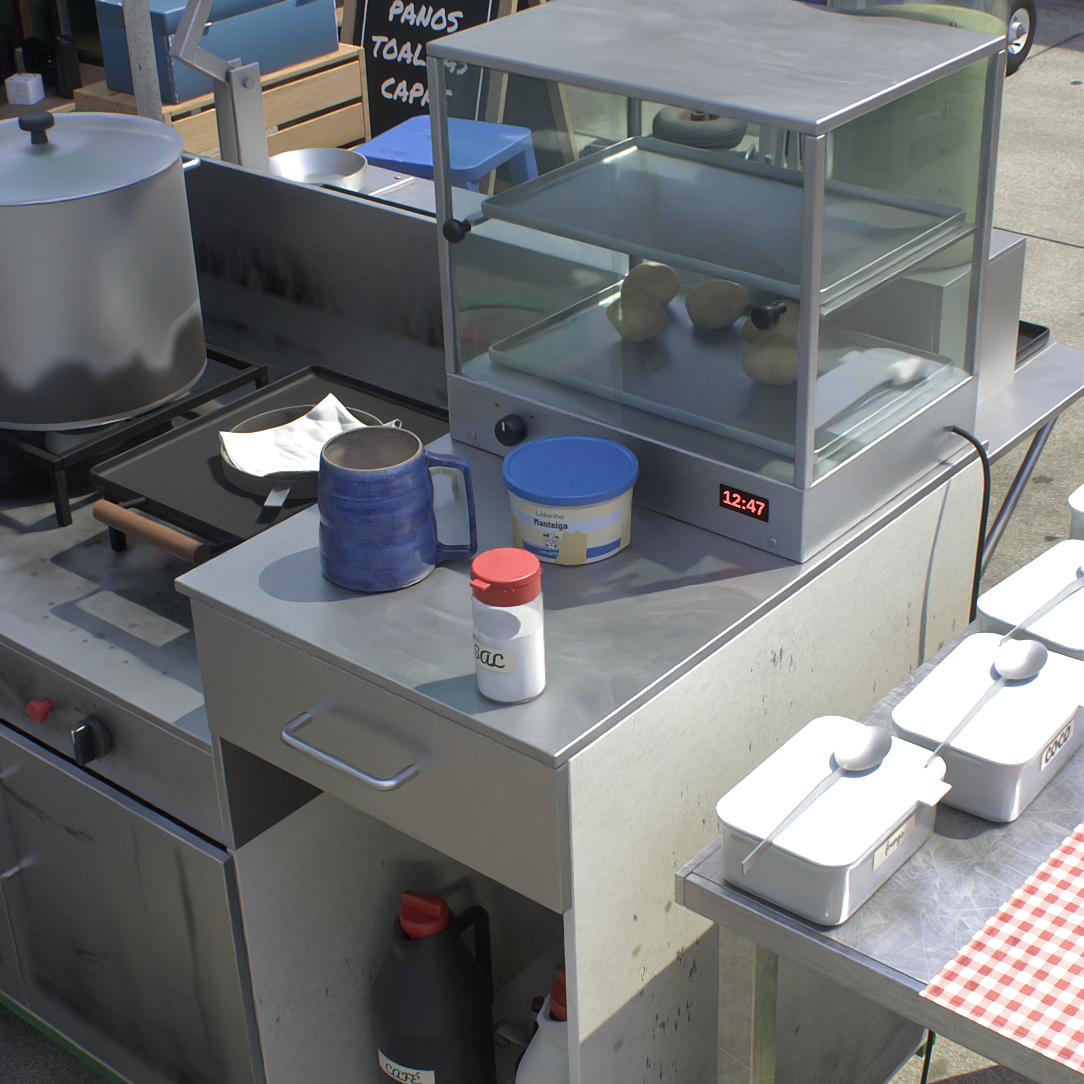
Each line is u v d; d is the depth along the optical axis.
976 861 1.501
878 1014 2.049
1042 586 1.726
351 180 2.506
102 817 1.916
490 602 1.436
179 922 1.899
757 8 1.745
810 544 1.643
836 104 1.492
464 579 1.641
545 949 2.287
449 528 1.718
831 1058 1.987
